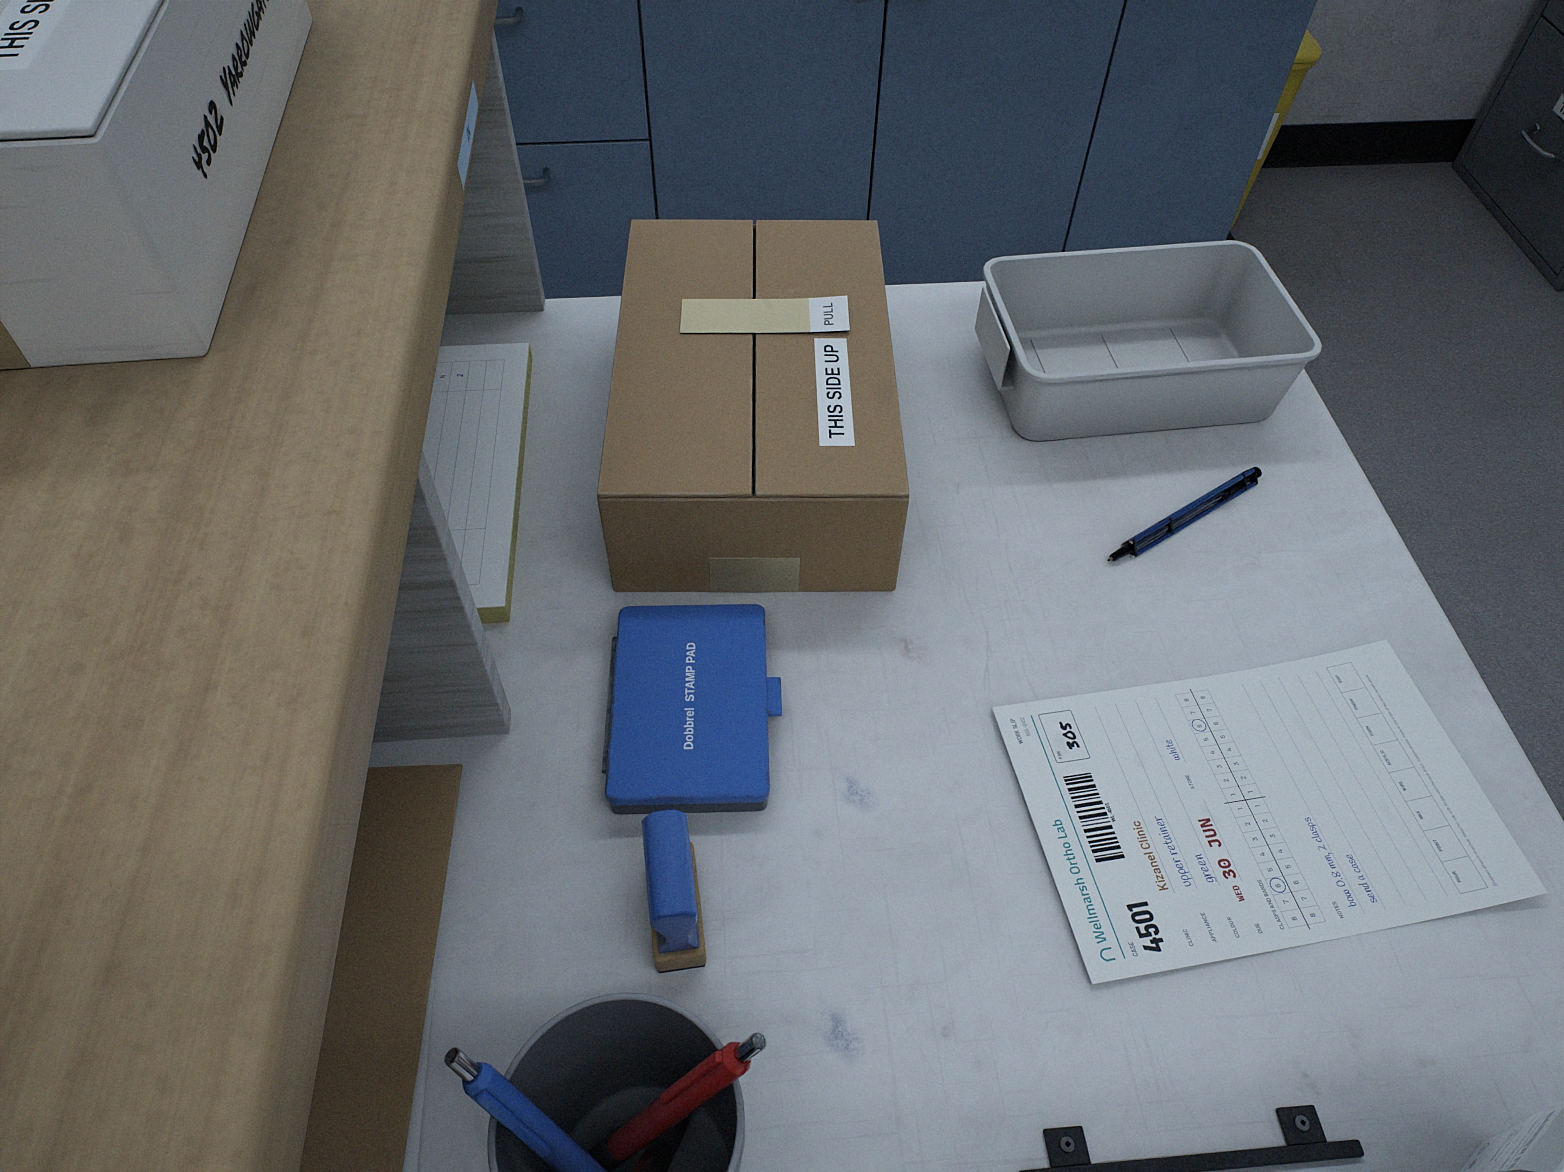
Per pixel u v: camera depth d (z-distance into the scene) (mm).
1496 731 551
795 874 499
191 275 346
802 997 465
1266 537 630
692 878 442
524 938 479
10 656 280
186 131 351
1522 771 537
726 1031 456
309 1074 241
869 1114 437
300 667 279
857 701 557
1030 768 531
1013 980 471
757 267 654
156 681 276
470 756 534
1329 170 2531
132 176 312
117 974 231
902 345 732
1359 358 2115
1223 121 1796
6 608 290
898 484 544
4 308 330
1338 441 680
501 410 669
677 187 1806
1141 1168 422
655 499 541
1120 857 504
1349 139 2491
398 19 500
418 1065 443
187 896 241
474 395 677
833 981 469
